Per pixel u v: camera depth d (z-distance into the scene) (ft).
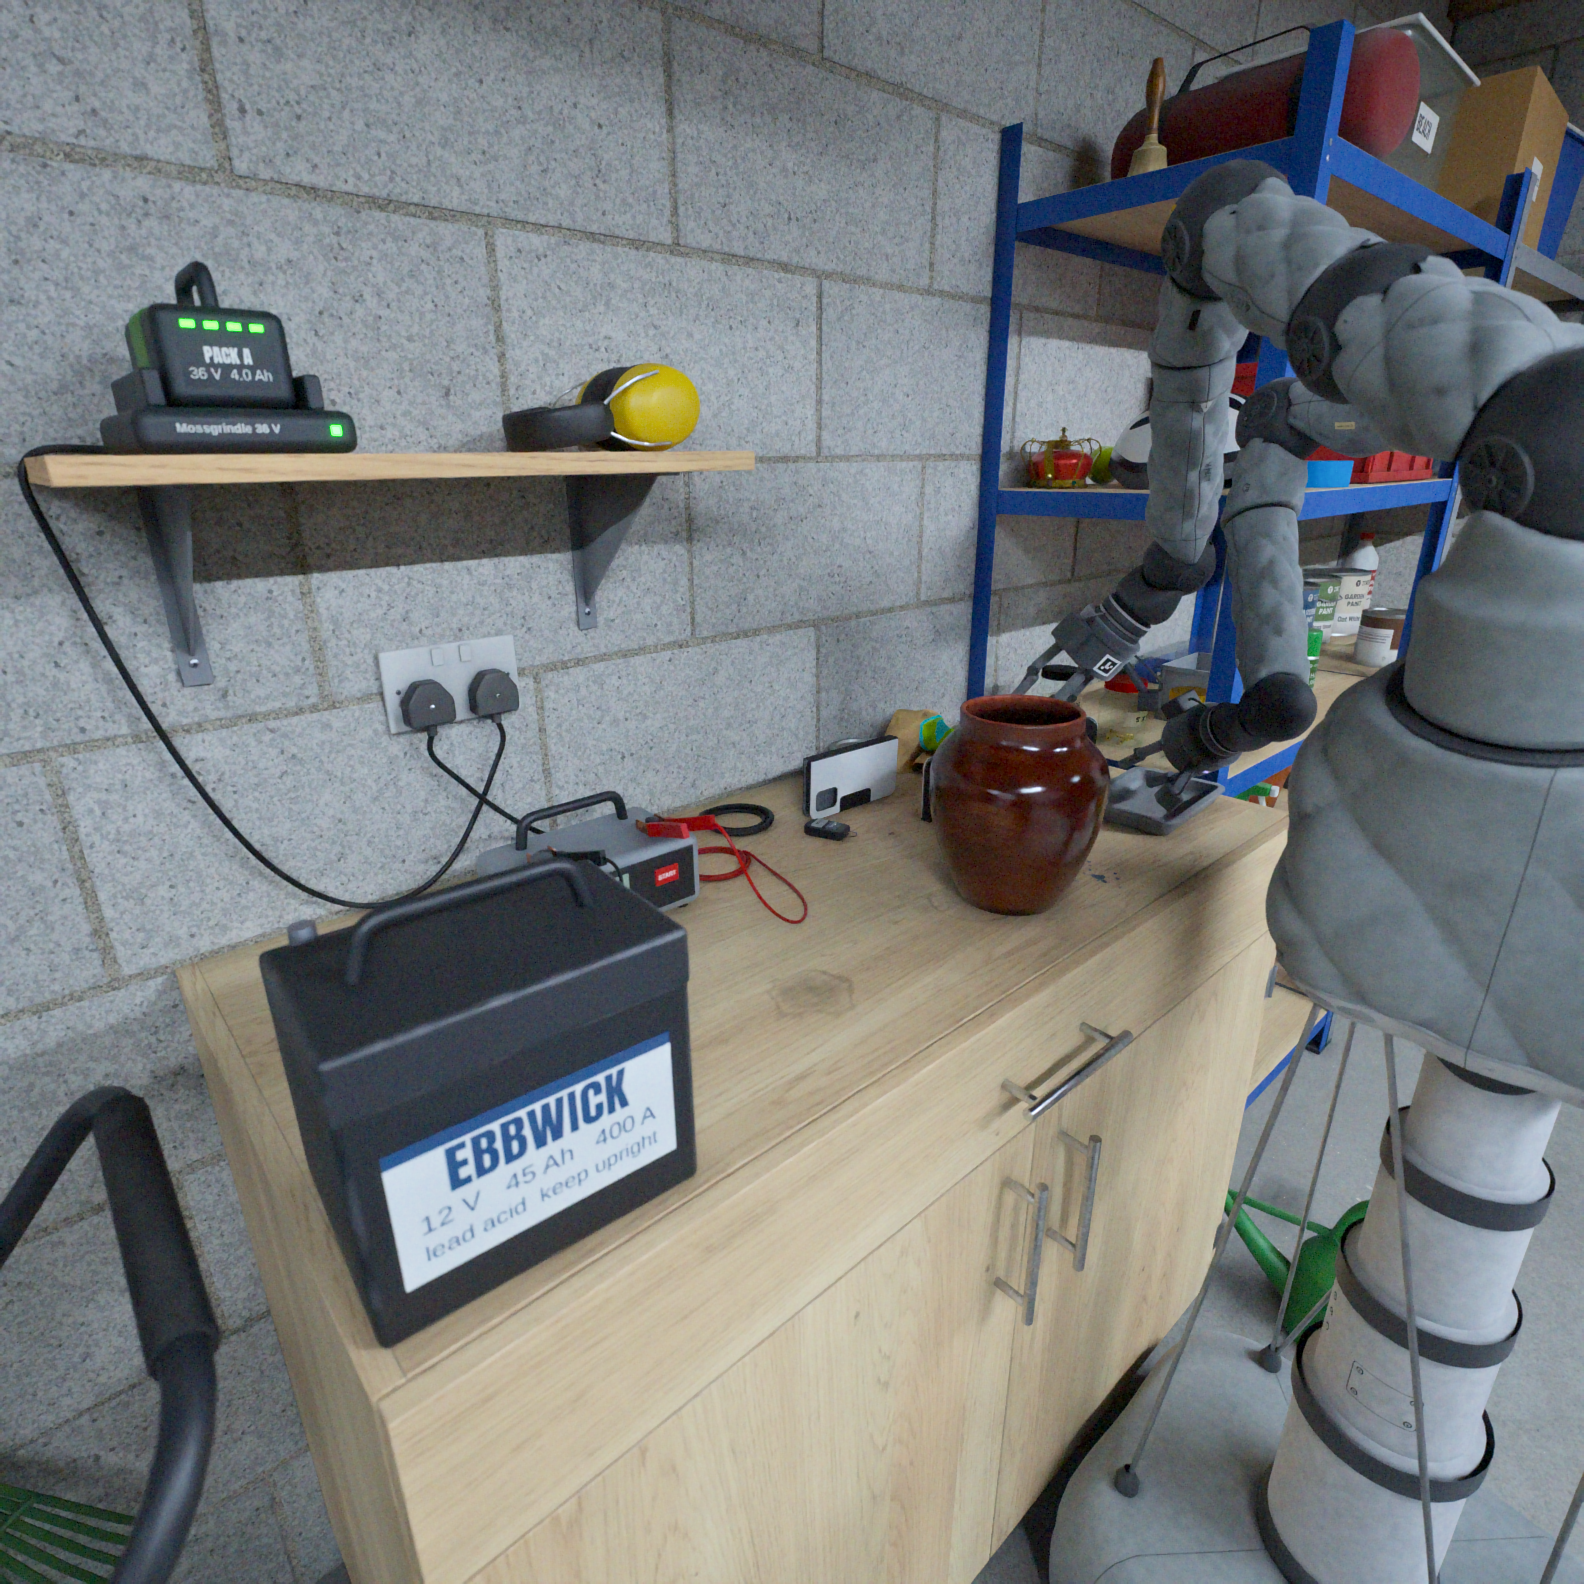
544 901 1.869
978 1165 2.666
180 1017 2.874
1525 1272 5.128
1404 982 2.178
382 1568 2.183
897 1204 2.394
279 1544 3.600
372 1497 1.925
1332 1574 3.097
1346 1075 6.759
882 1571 2.931
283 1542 3.614
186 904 2.797
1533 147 5.458
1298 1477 3.158
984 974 2.728
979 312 4.494
